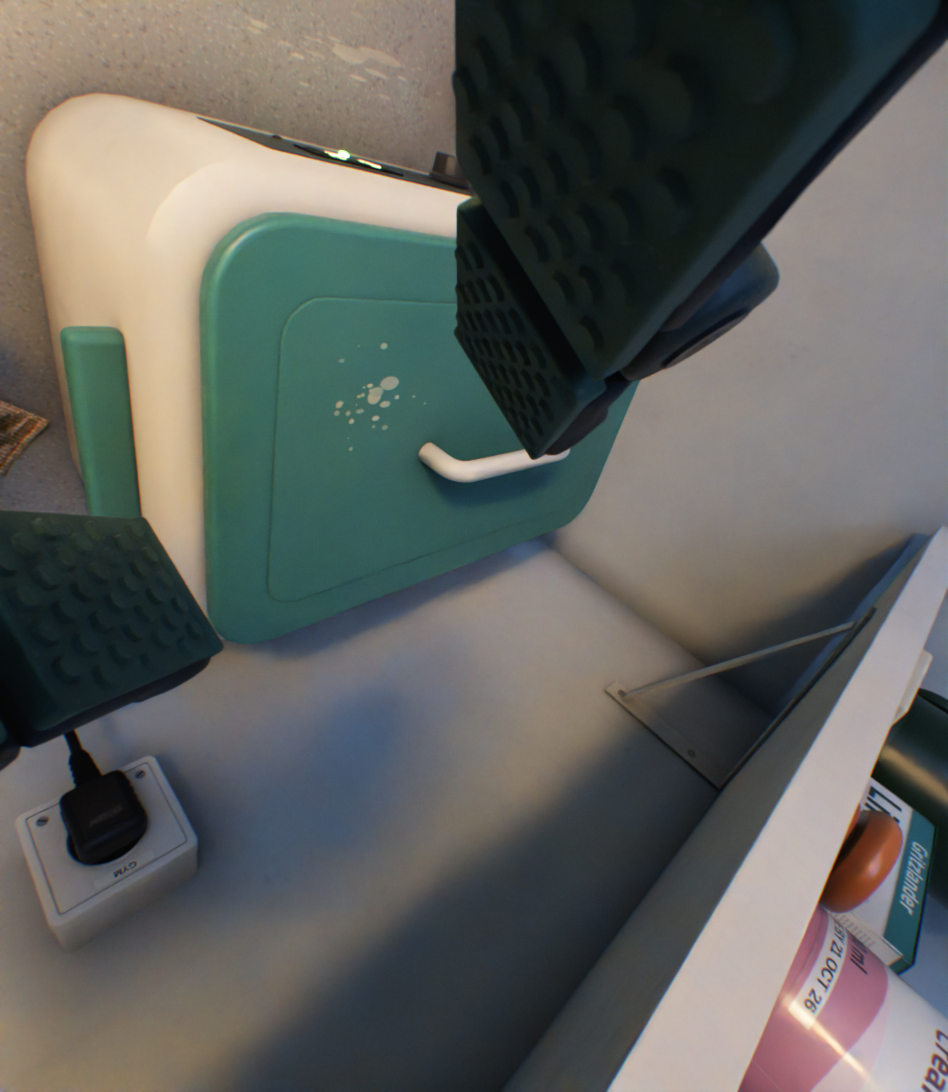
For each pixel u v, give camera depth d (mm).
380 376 289
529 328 57
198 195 210
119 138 243
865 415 522
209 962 343
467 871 428
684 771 560
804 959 188
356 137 413
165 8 304
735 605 657
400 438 325
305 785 449
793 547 596
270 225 213
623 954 274
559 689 606
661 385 652
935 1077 168
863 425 525
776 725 493
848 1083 169
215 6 318
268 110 365
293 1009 336
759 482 603
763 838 179
